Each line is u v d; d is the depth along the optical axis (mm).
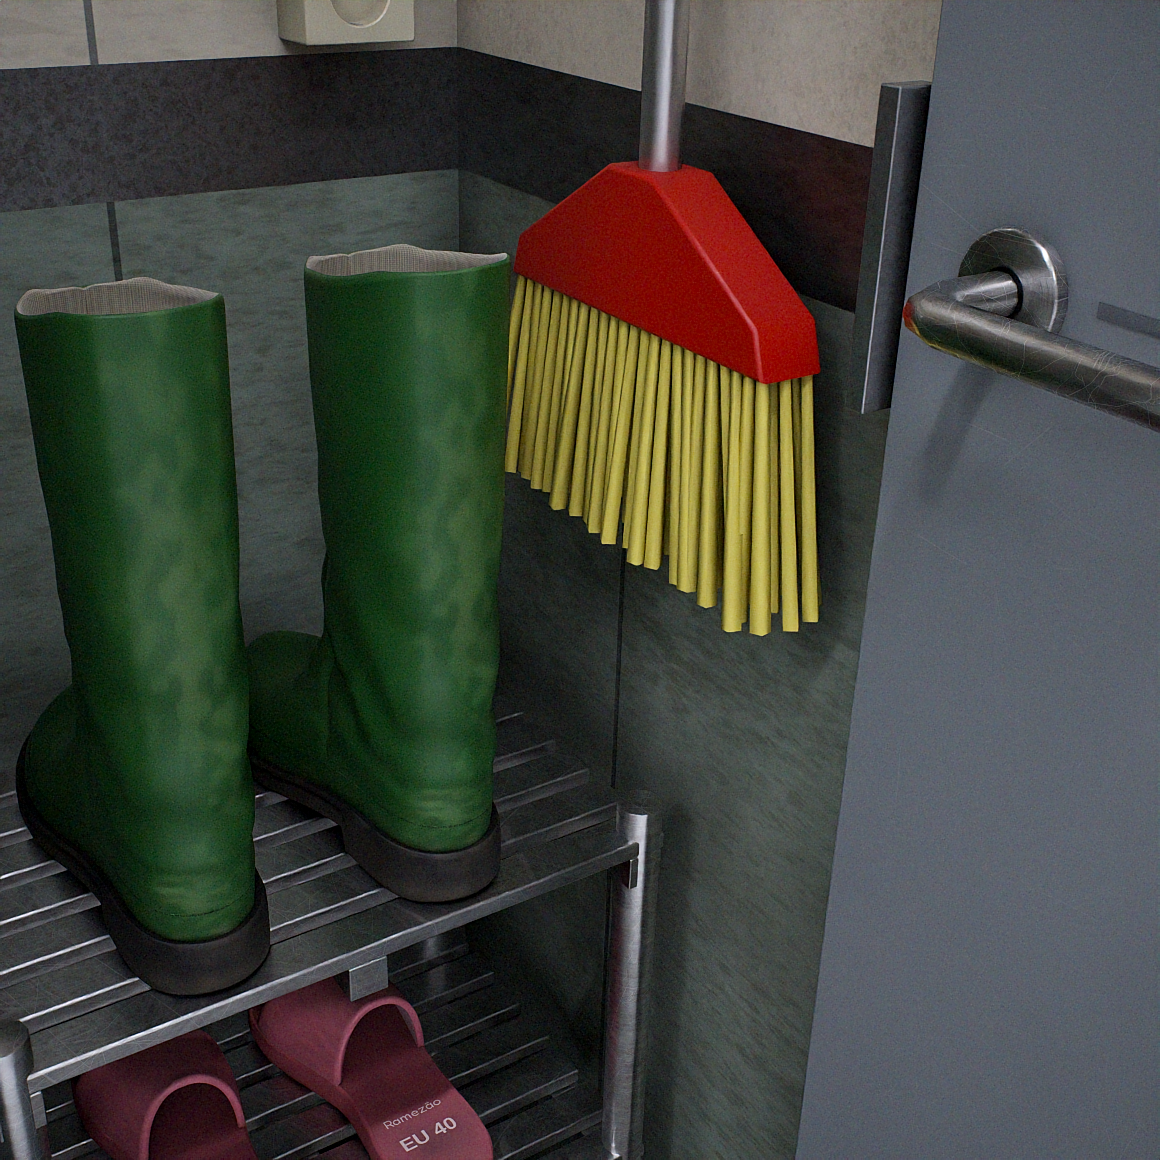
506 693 1151
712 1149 1041
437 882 850
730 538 743
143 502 655
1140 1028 619
